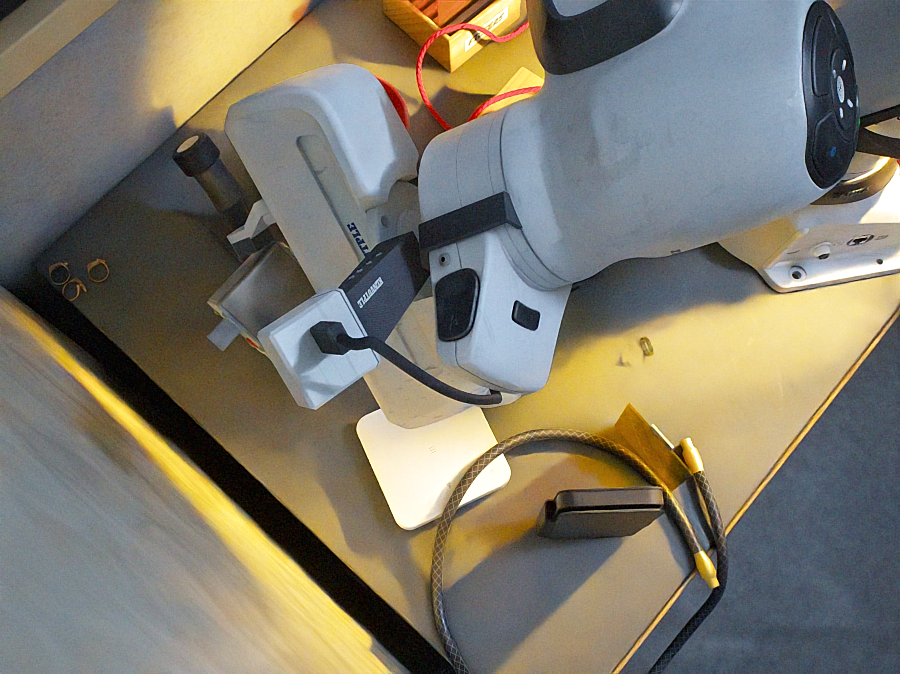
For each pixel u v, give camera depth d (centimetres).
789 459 168.7
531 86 86.4
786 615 159.6
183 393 82.0
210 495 70.0
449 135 41.8
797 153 33.1
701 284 84.1
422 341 47.8
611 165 35.6
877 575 161.5
